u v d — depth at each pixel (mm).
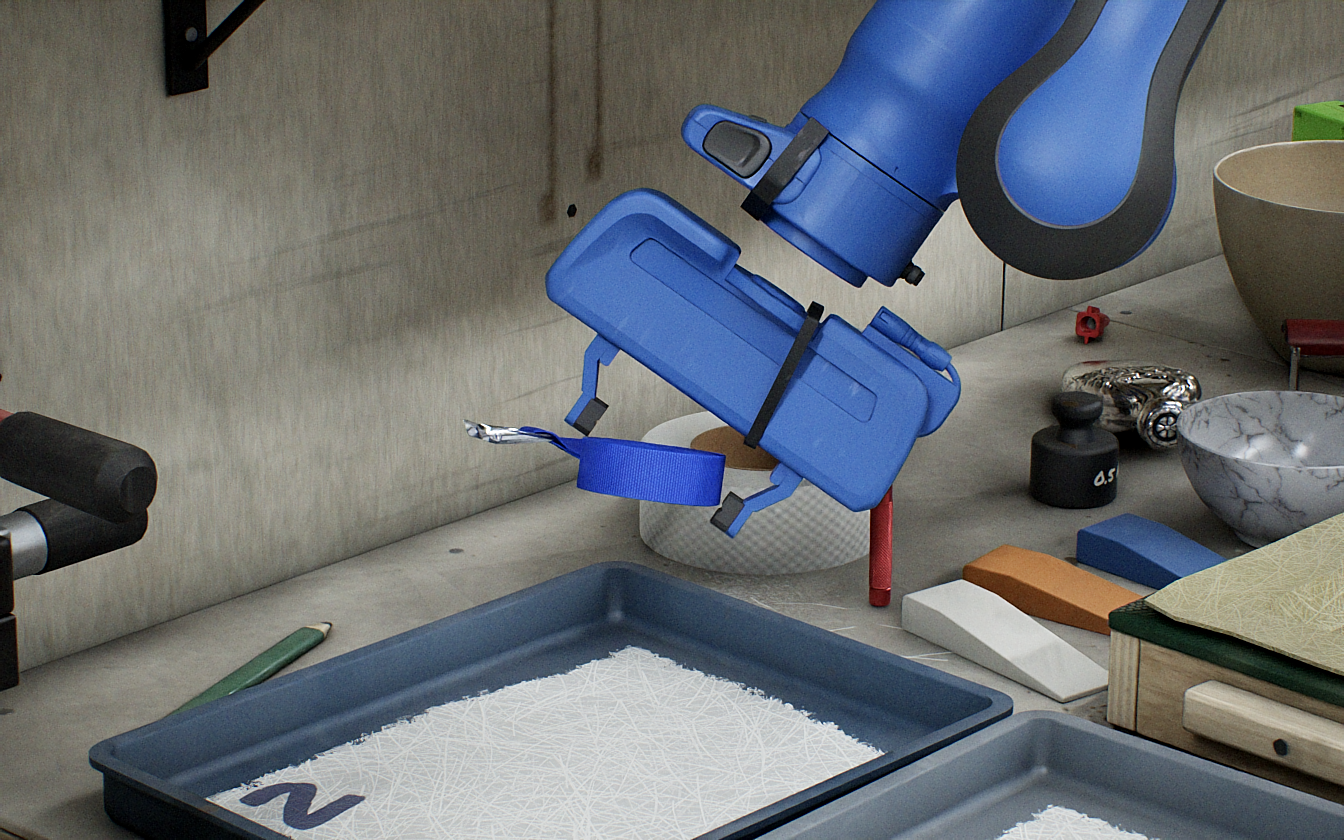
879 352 1885
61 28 1869
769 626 1924
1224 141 2658
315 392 2055
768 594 2049
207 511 2015
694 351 1886
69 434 1269
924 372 1897
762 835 1681
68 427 1274
